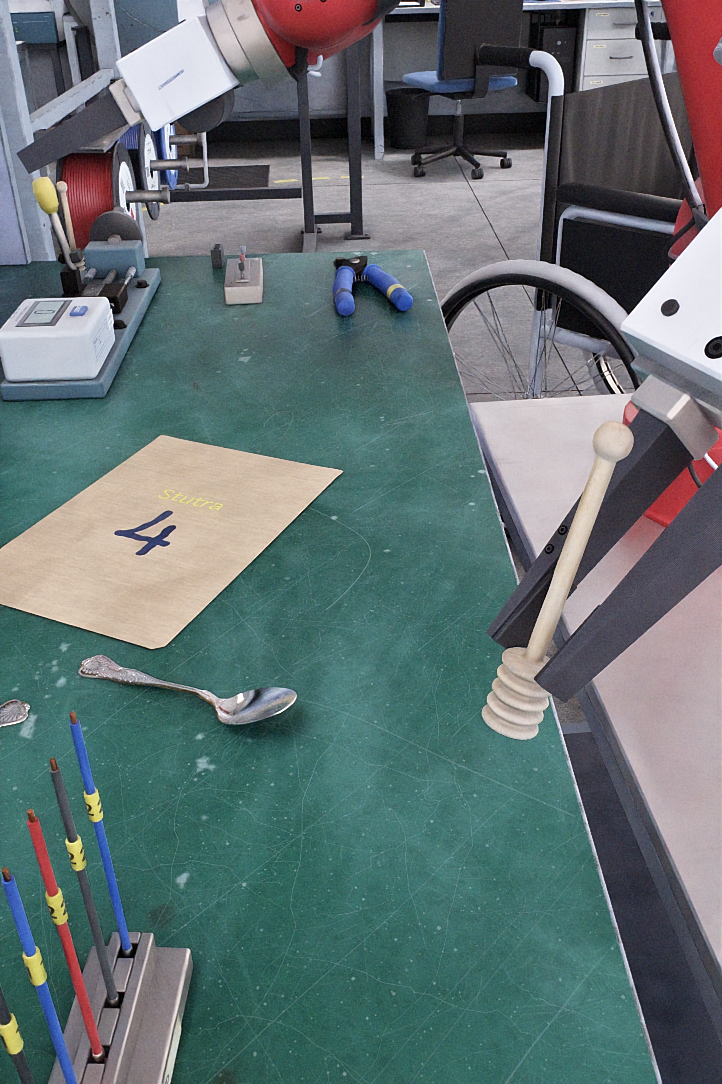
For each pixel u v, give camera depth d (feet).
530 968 1.274
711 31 1.926
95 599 1.994
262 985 1.263
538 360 6.356
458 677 1.767
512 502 2.928
